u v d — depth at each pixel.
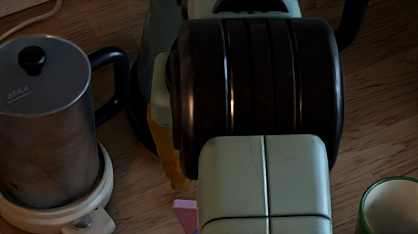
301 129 0.403
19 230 0.936
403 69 1.094
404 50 1.114
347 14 0.978
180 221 0.879
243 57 0.403
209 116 0.399
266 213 0.390
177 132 0.416
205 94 0.398
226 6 0.443
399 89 1.073
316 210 0.392
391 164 1.002
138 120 1.005
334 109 0.402
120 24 1.130
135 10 1.146
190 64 0.401
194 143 0.403
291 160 0.398
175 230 0.942
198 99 0.398
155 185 0.977
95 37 1.115
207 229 0.391
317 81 0.401
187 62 0.402
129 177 0.983
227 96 0.399
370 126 1.036
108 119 0.943
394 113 1.049
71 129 0.848
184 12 0.608
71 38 1.113
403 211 0.904
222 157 0.397
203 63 0.401
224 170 0.395
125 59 0.901
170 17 0.909
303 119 0.401
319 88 0.401
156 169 0.990
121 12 1.143
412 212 0.900
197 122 0.399
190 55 0.402
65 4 1.151
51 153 0.856
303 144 0.400
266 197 0.392
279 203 0.392
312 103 0.400
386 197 0.890
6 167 0.881
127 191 0.971
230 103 0.400
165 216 0.952
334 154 0.412
